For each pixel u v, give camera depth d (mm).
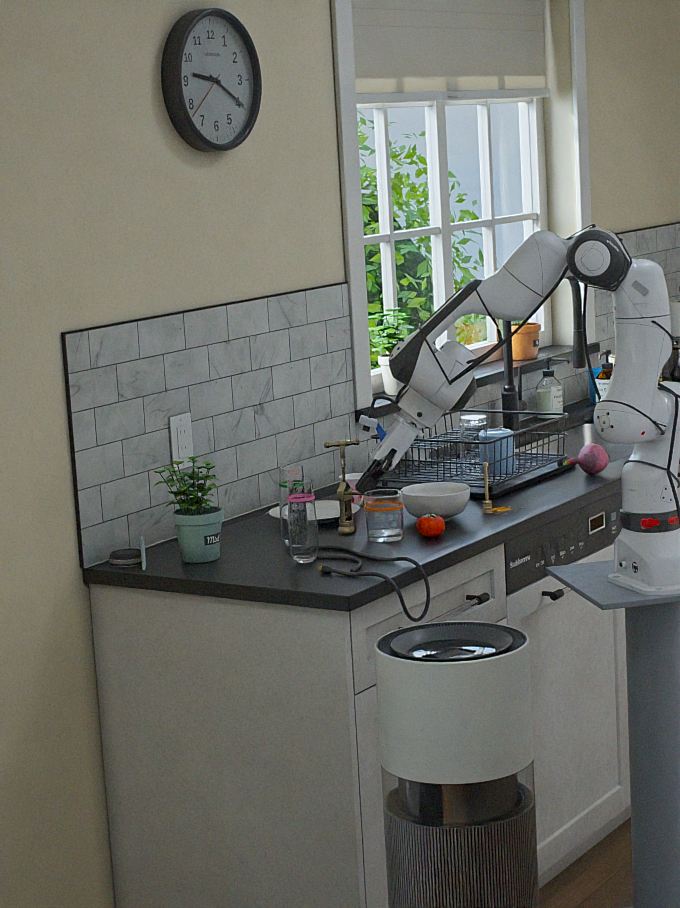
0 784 3580
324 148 4404
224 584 3554
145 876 3817
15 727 3608
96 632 3776
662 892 3844
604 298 5694
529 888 2917
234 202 4119
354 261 4503
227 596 3555
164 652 3685
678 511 3649
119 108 3781
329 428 4462
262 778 3604
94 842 3820
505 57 5269
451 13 5011
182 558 3752
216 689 3628
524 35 5358
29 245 3579
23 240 3565
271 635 3532
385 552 3734
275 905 3641
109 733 3804
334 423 4479
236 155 4117
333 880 3551
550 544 4121
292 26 4272
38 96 3581
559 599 4187
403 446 3862
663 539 3691
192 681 3658
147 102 3854
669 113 6058
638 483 3709
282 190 4269
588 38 5541
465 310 3729
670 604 3749
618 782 4498
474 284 3727
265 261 4226
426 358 3752
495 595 3917
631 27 5788
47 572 3664
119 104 3780
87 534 3747
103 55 3732
